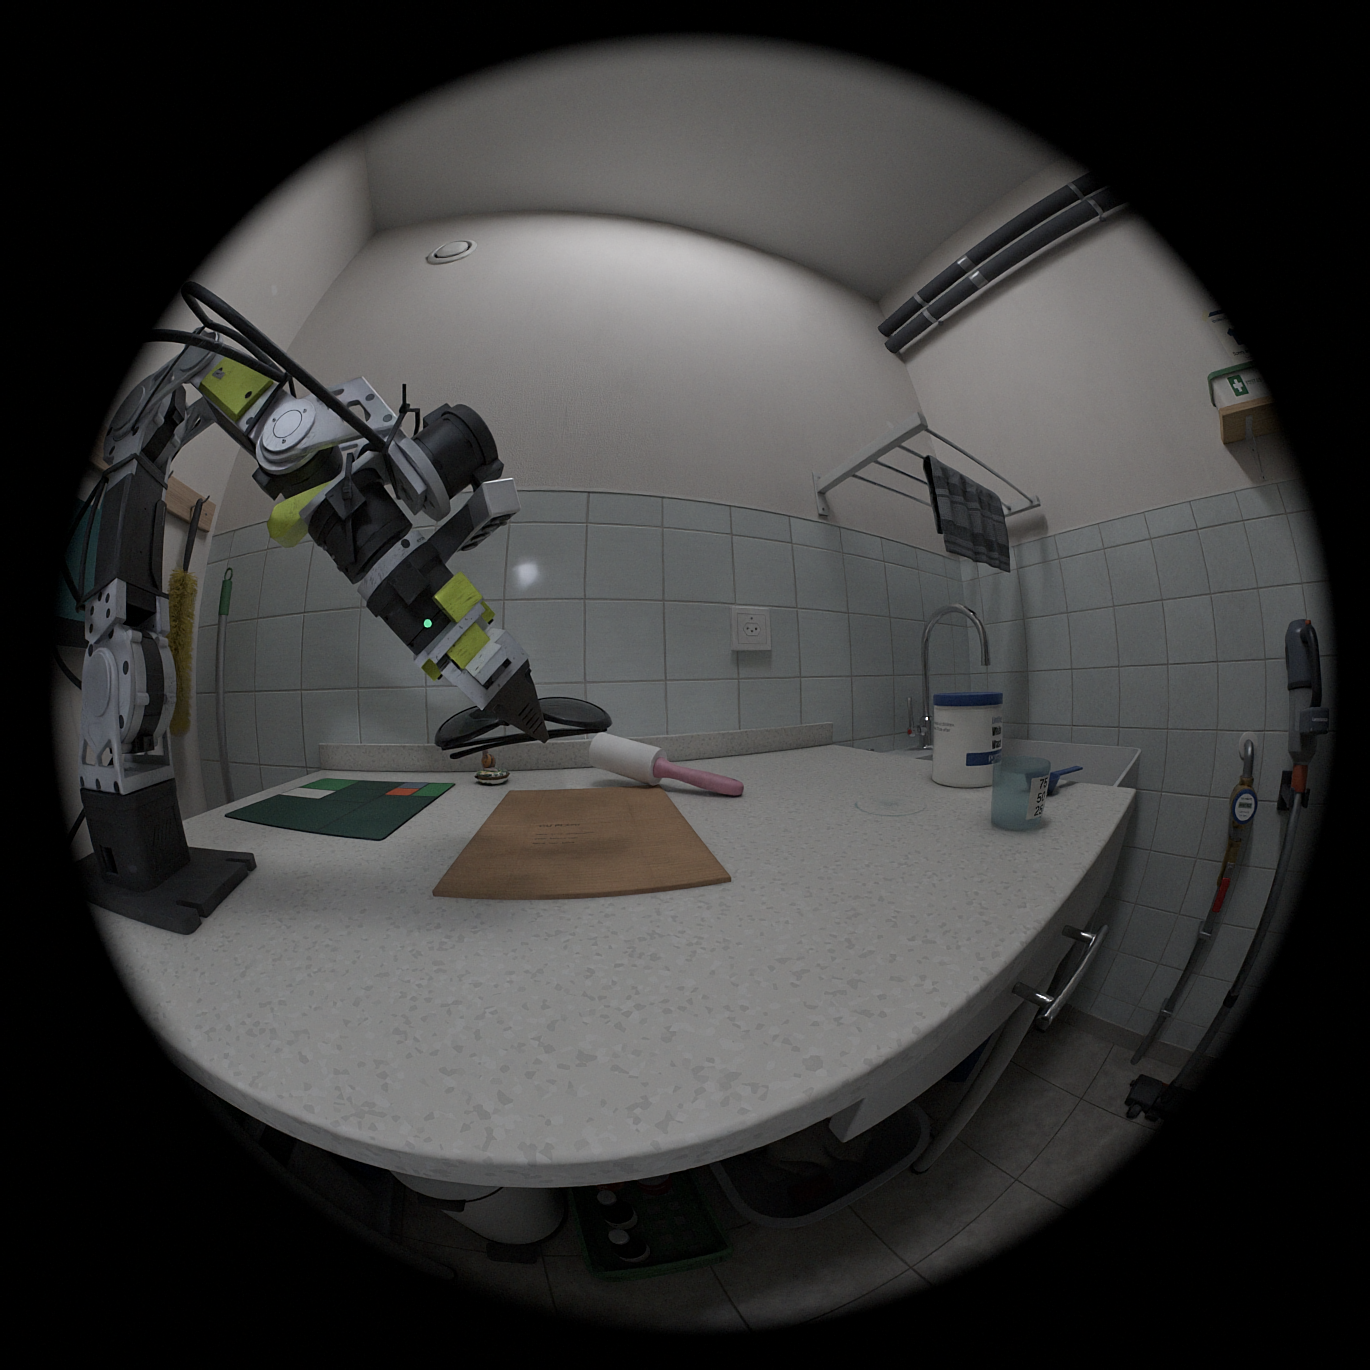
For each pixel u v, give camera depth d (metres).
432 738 0.600
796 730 0.820
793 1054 0.099
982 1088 0.263
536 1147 0.053
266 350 0.053
